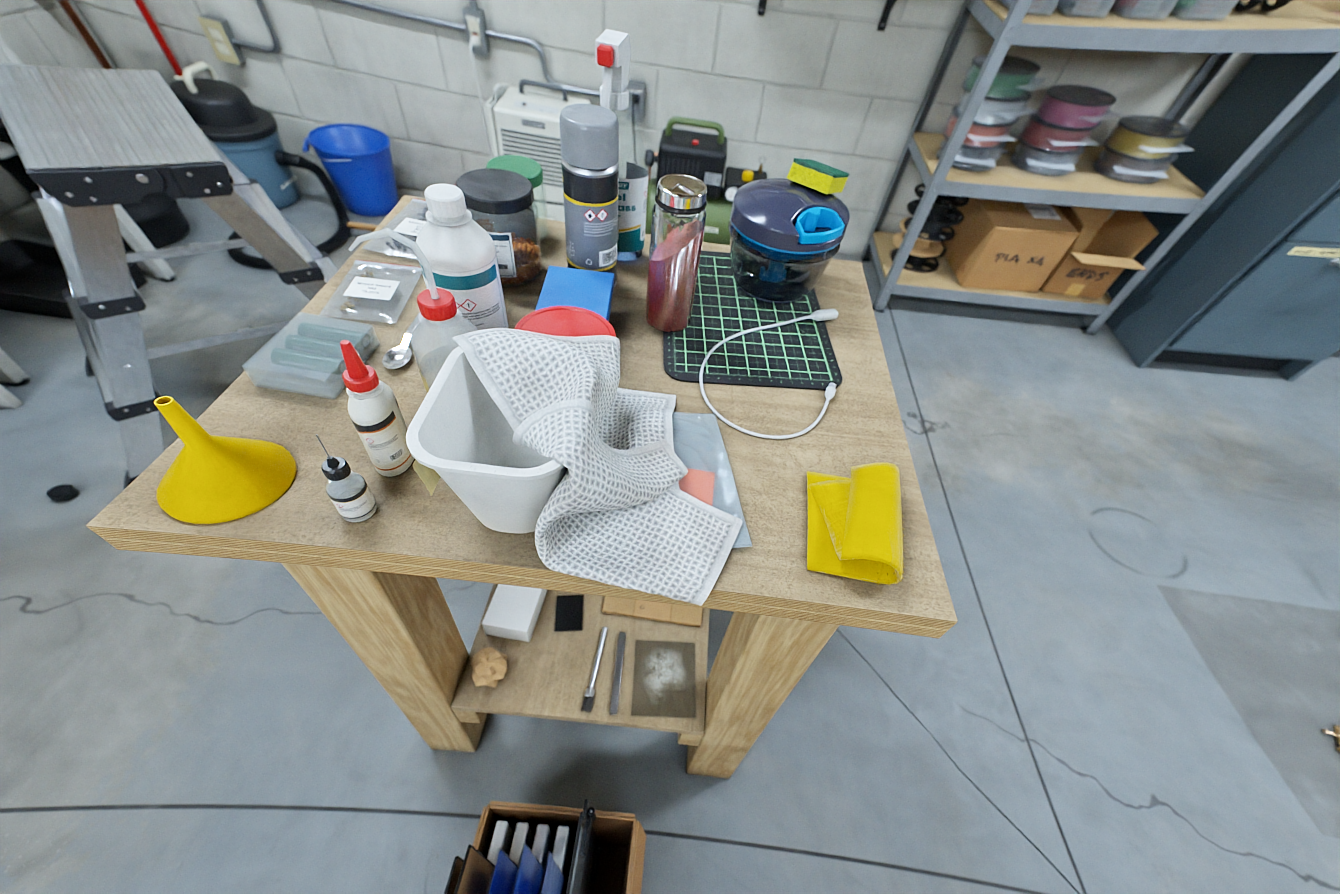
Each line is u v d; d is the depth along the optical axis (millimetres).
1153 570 1639
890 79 2178
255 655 1239
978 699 1337
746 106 2264
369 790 1101
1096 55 2118
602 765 1159
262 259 2087
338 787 1101
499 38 2160
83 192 1114
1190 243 2166
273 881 1016
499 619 1000
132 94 1308
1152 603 1567
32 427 1564
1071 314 2495
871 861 1111
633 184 741
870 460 610
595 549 494
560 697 968
